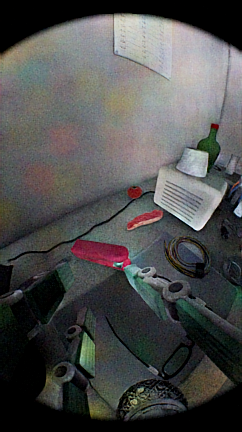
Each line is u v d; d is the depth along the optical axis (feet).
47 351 0.312
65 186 1.034
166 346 0.368
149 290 0.178
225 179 2.173
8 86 0.236
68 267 0.305
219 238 0.907
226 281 0.592
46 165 0.795
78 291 0.628
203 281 0.631
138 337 0.424
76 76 0.452
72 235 0.978
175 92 1.007
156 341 0.398
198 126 1.888
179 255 0.808
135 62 0.531
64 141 0.773
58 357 0.300
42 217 1.033
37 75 0.301
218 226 1.026
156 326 0.463
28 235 0.958
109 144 1.060
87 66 0.423
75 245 0.772
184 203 0.931
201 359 0.262
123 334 0.439
